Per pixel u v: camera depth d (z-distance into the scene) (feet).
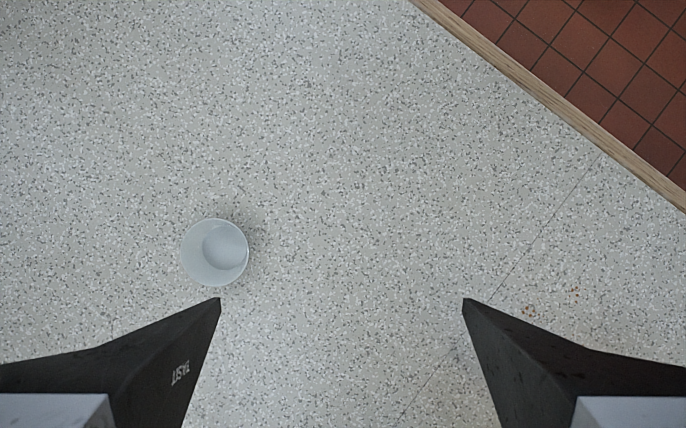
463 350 1.164
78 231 1.154
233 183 1.155
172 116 1.151
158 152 1.153
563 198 1.160
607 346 1.166
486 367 0.354
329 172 1.156
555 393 0.240
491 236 1.160
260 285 1.159
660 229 1.162
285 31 1.150
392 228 1.159
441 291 1.162
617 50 4.103
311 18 1.149
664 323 1.166
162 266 1.157
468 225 1.160
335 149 1.155
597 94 4.108
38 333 1.158
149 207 1.155
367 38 1.151
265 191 1.155
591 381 0.240
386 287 1.161
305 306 1.160
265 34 1.149
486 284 1.162
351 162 1.156
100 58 1.148
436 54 1.153
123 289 1.157
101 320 1.158
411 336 1.163
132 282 1.157
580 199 1.160
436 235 1.160
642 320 1.166
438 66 1.153
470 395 1.166
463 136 1.156
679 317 1.166
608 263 1.163
